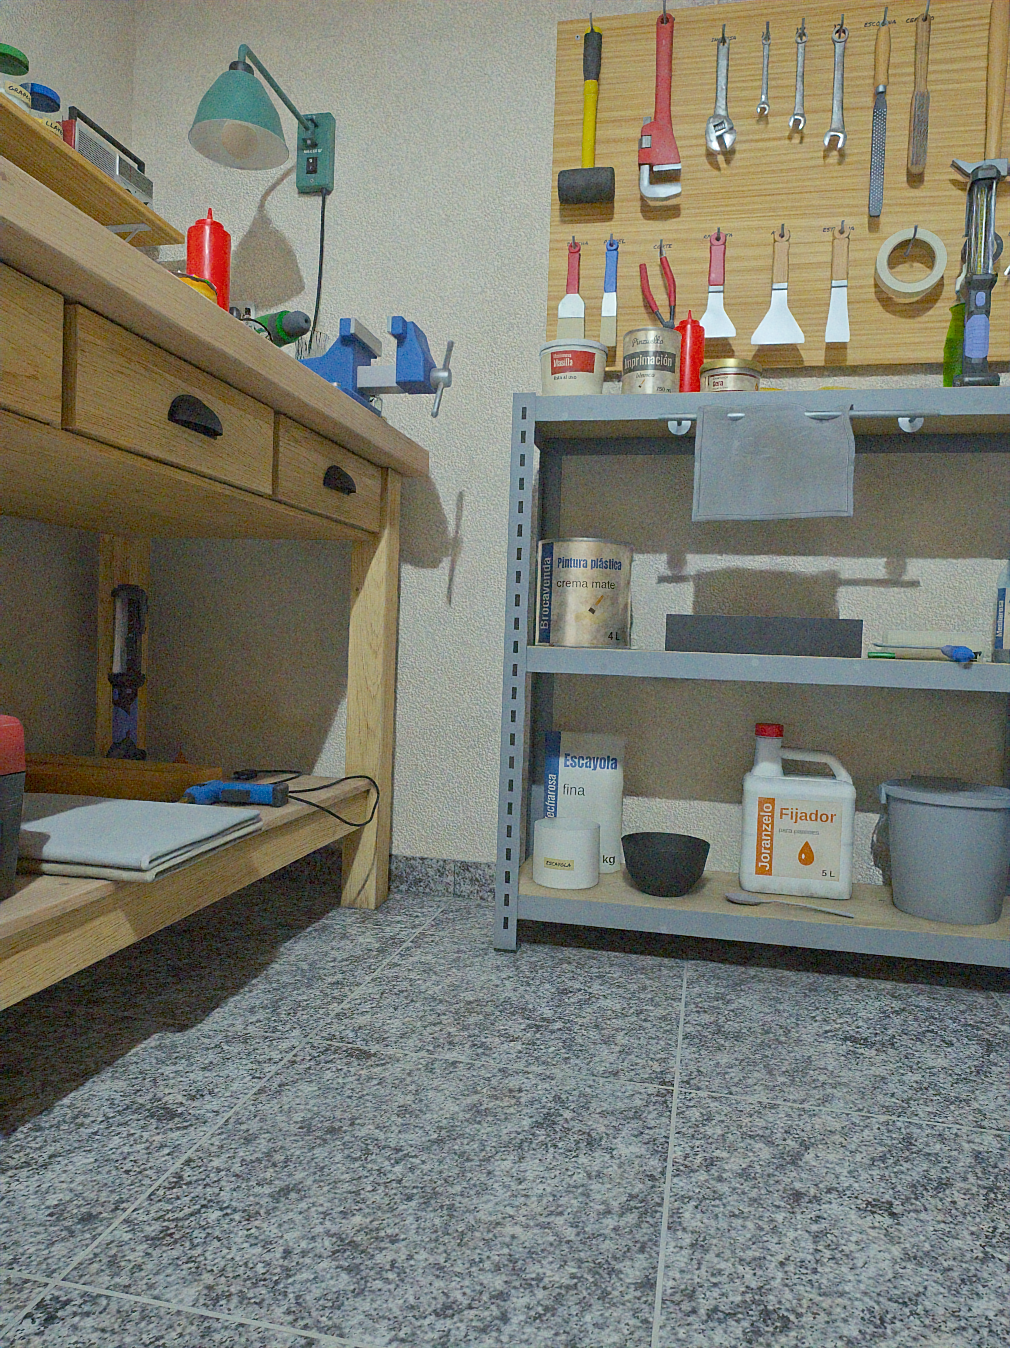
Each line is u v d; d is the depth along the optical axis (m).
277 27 1.910
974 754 1.657
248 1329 0.688
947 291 1.624
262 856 1.343
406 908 1.768
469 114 1.829
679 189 1.665
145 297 0.908
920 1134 1.002
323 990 1.347
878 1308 0.733
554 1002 1.333
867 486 1.686
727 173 1.698
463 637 1.851
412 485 1.868
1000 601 1.566
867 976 1.486
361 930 1.627
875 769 1.692
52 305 0.862
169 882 1.112
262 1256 0.769
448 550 1.854
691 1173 0.912
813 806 1.567
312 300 1.905
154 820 1.126
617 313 1.745
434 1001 1.321
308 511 1.456
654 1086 1.090
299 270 1.910
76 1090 1.032
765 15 1.679
